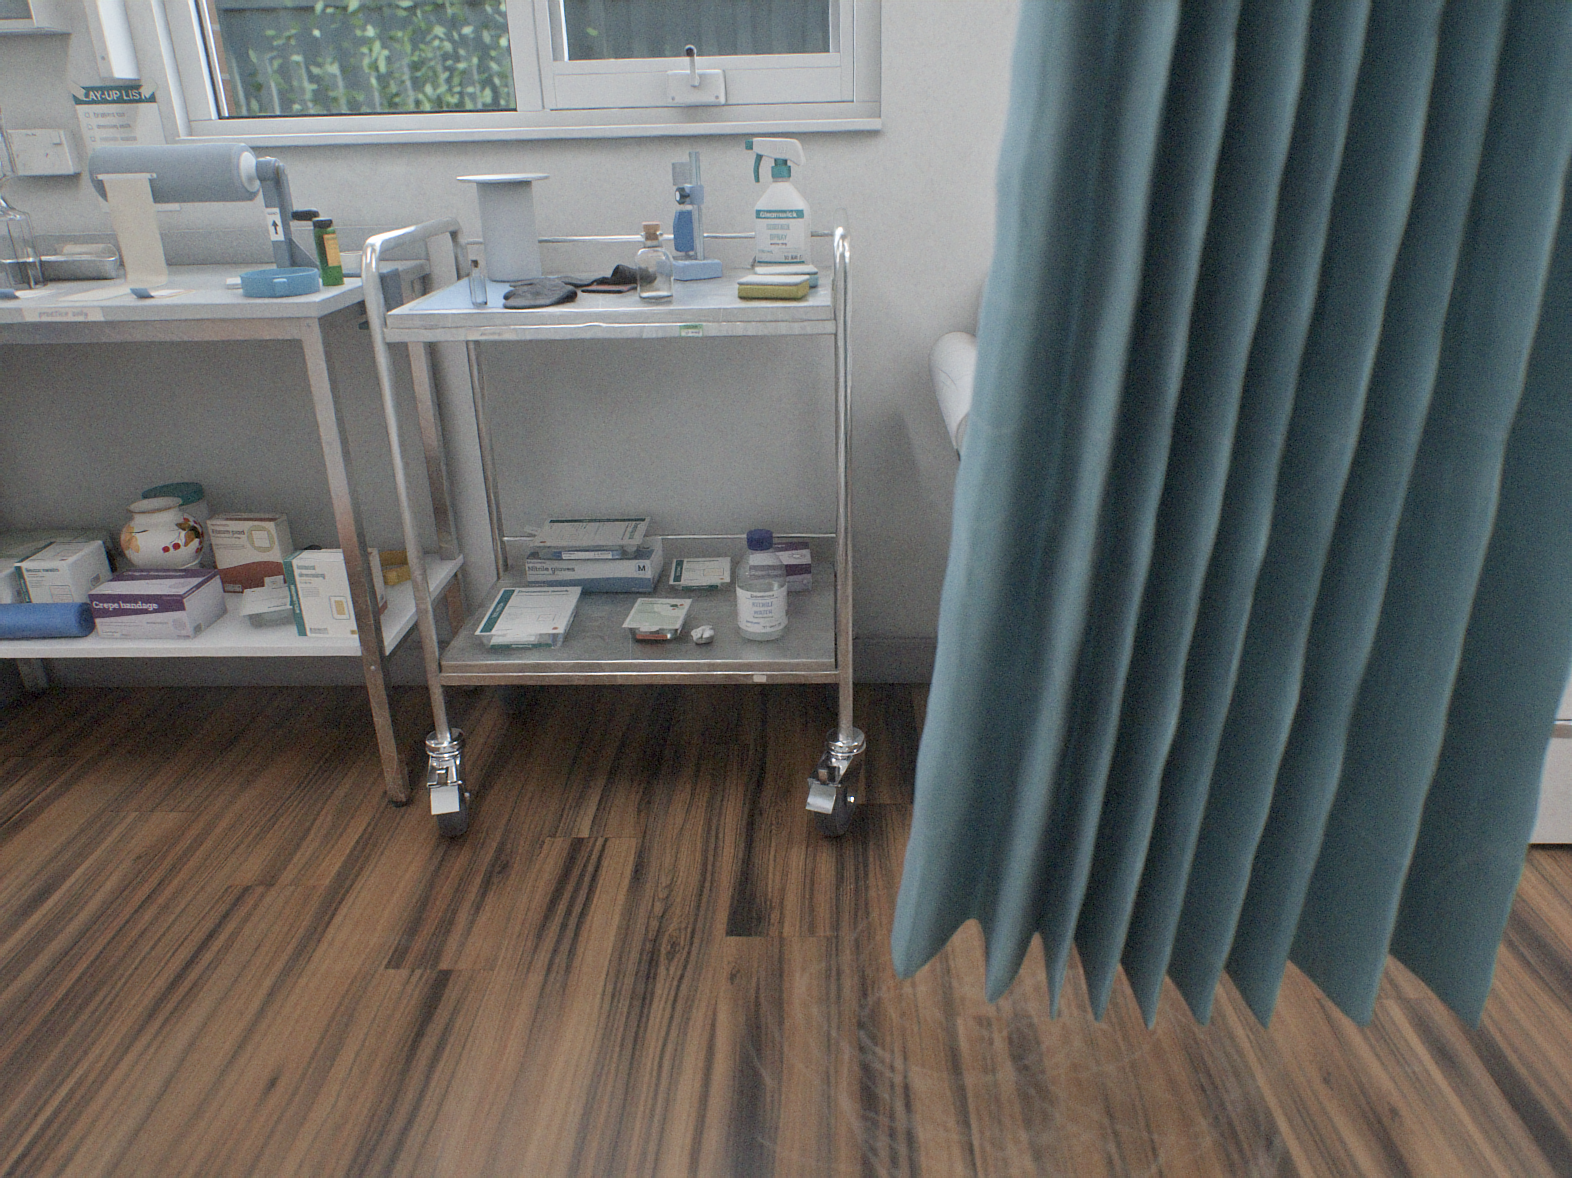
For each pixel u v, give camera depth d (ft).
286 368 7.189
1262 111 2.896
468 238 6.836
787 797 6.576
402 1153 4.374
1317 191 2.909
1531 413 3.324
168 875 6.040
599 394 7.178
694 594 6.864
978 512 3.370
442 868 6.035
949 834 3.969
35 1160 4.388
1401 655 3.552
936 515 7.405
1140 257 3.067
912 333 6.956
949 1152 4.315
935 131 6.506
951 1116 4.469
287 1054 4.855
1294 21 2.741
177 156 5.912
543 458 7.356
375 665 6.226
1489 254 3.051
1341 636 3.442
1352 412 3.085
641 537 6.843
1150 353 3.333
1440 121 2.926
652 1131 4.439
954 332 6.713
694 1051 4.813
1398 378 3.145
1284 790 3.773
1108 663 3.634
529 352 7.091
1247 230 2.991
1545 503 3.320
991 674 3.842
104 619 6.395
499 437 7.312
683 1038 4.882
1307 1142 4.316
